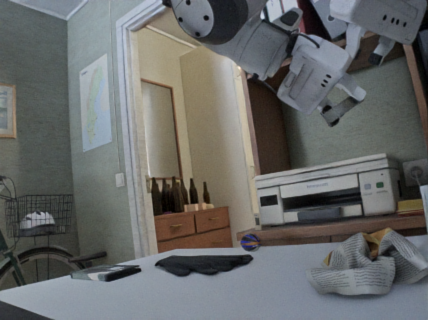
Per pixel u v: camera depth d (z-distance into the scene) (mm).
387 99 1108
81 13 2381
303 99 557
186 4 383
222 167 2819
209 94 2920
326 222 883
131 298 462
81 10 2384
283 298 379
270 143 1198
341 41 939
